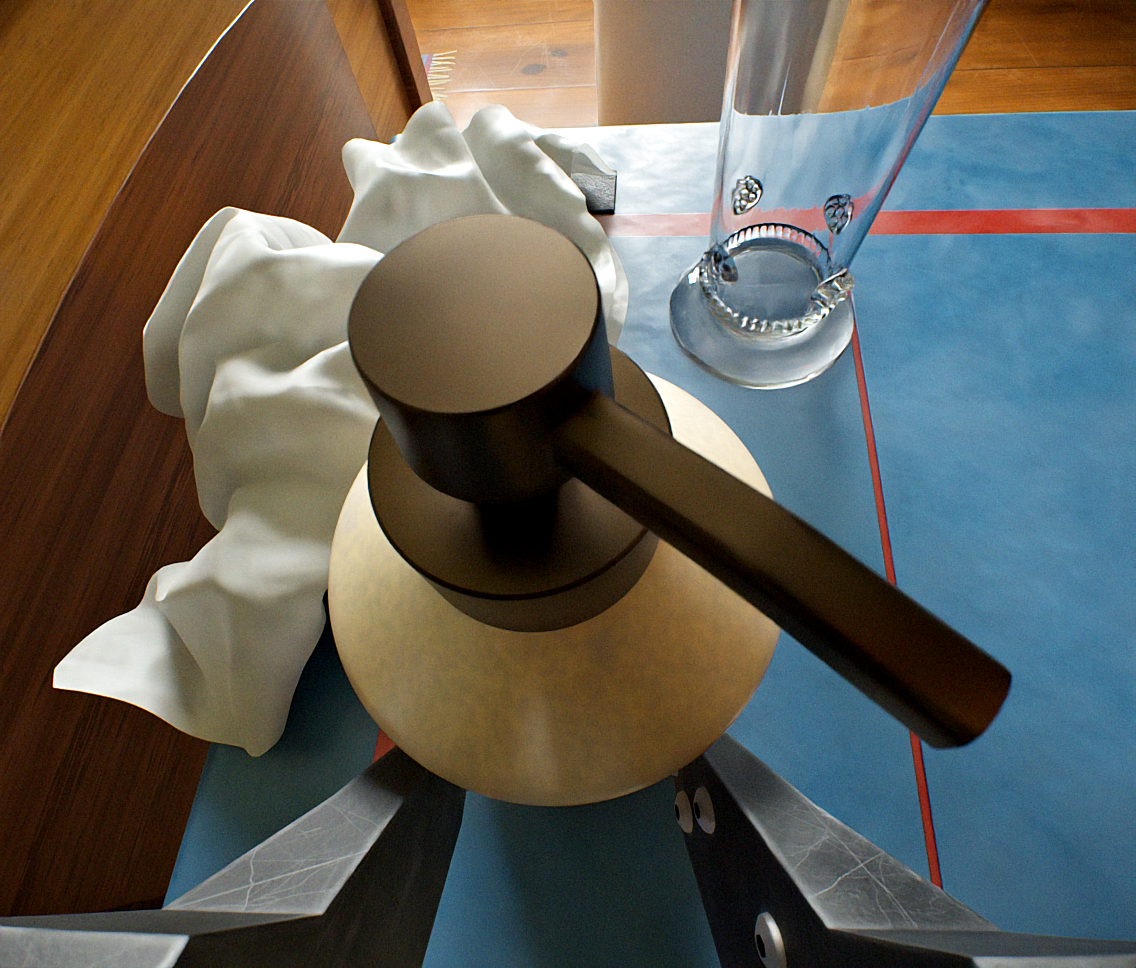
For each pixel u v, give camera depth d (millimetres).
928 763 178
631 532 57
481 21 1343
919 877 66
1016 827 169
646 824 179
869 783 177
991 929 59
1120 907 159
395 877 79
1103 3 1153
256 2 408
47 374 273
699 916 168
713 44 669
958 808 172
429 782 90
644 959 165
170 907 62
